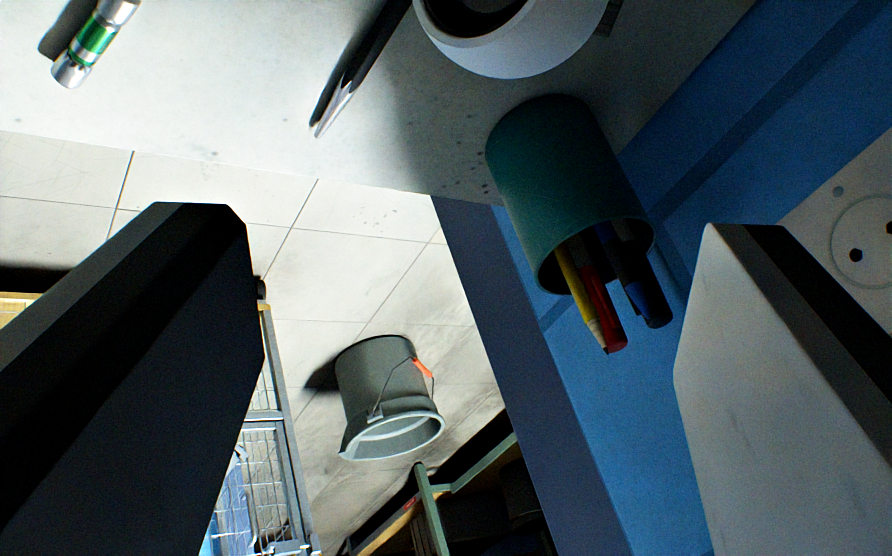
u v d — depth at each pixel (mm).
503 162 441
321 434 2953
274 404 2621
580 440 544
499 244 637
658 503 472
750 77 437
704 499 71
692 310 78
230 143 400
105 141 374
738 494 63
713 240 72
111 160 1522
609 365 513
